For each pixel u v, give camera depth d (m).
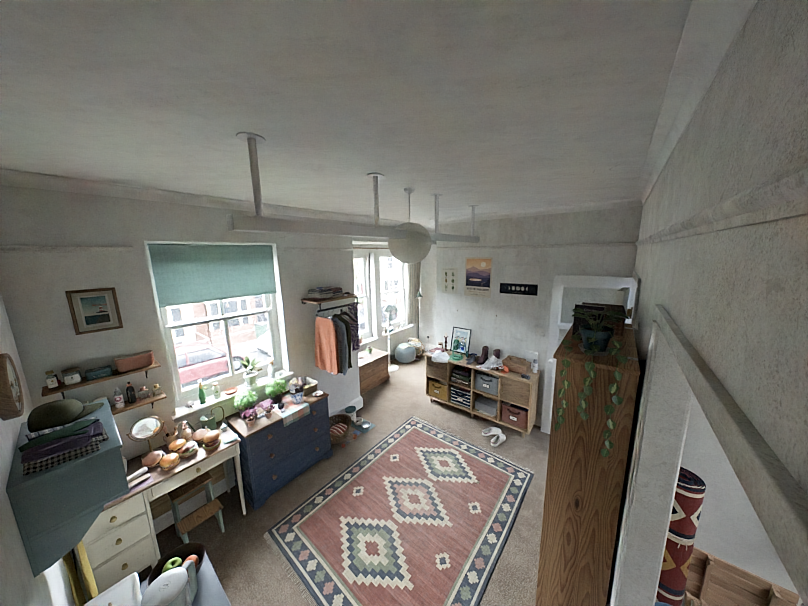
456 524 2.267
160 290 2.151
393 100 0.881
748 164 0.415
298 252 3.002
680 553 1.308
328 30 0.603
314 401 2.806
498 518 2.314
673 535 1.308
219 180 1.790
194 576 1.097
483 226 3.610
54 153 1.295
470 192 2.261
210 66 0.712
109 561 1.719
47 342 1.722
